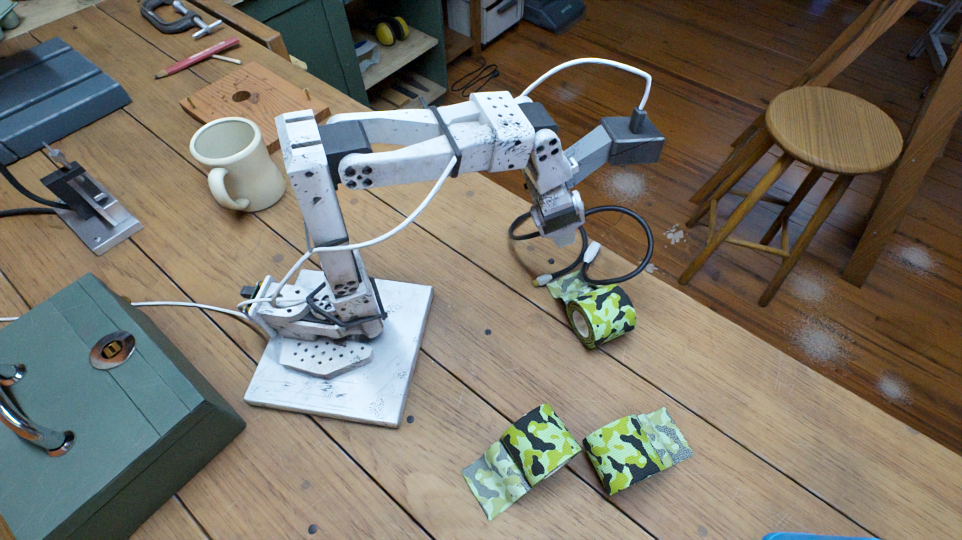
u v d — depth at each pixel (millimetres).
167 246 560
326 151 269
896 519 399
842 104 1150
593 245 547
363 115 296
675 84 2204
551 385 464
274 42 821
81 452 347
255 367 475
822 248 1670
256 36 820
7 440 352
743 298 1555
